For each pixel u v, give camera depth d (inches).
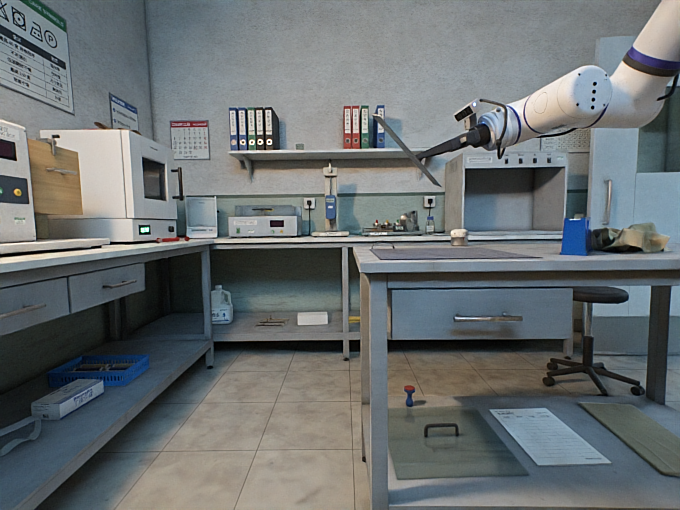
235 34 113.34
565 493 35.79
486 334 32.95
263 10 112.67
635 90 29.15
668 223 95.07
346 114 103.89
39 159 50.81
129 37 104.32
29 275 39.53
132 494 49.69
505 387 79.80
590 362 79.65
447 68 113.54
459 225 99.02
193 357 81.05
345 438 61.46
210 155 116.49
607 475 38.30
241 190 117.32
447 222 110.41
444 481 37.44
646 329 97.39
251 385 82.30
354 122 104.06
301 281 119.60
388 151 104.82
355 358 97.87
